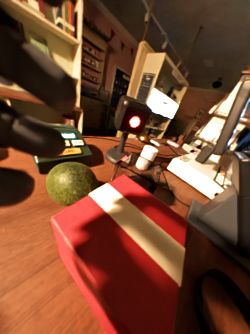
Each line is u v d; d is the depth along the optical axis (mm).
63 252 80
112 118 3800
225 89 4071
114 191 98
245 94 235
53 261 110
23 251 109
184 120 5681
